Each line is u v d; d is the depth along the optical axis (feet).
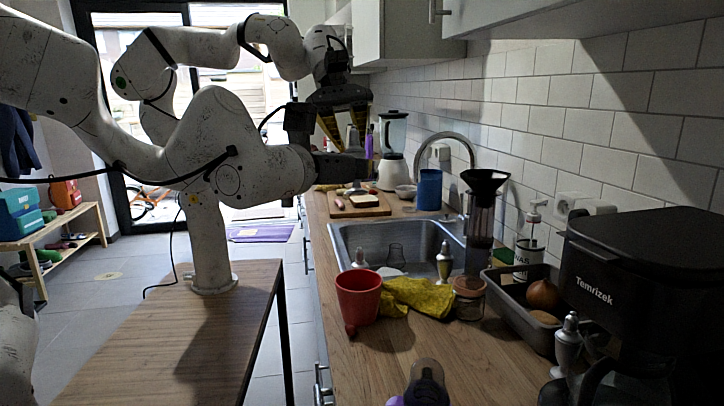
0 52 1.099
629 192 2.596
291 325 8.109
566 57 3.085
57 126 11.492
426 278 3.373
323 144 10.416
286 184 1.637
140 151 1.586
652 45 2.361
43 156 11.408
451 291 3.182
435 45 4.715
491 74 4.224
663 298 1.361
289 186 1.665
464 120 4.952
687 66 2.165
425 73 6.208
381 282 2.807
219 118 1.482
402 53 4.678
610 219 1.784
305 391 6.342
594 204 2.728
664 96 2.309
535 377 2.316
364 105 2.594
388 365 2.442
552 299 2.870
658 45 2.323
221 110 1.495
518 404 2.125
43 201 11.259
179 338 2.913
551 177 3.367
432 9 2.564
